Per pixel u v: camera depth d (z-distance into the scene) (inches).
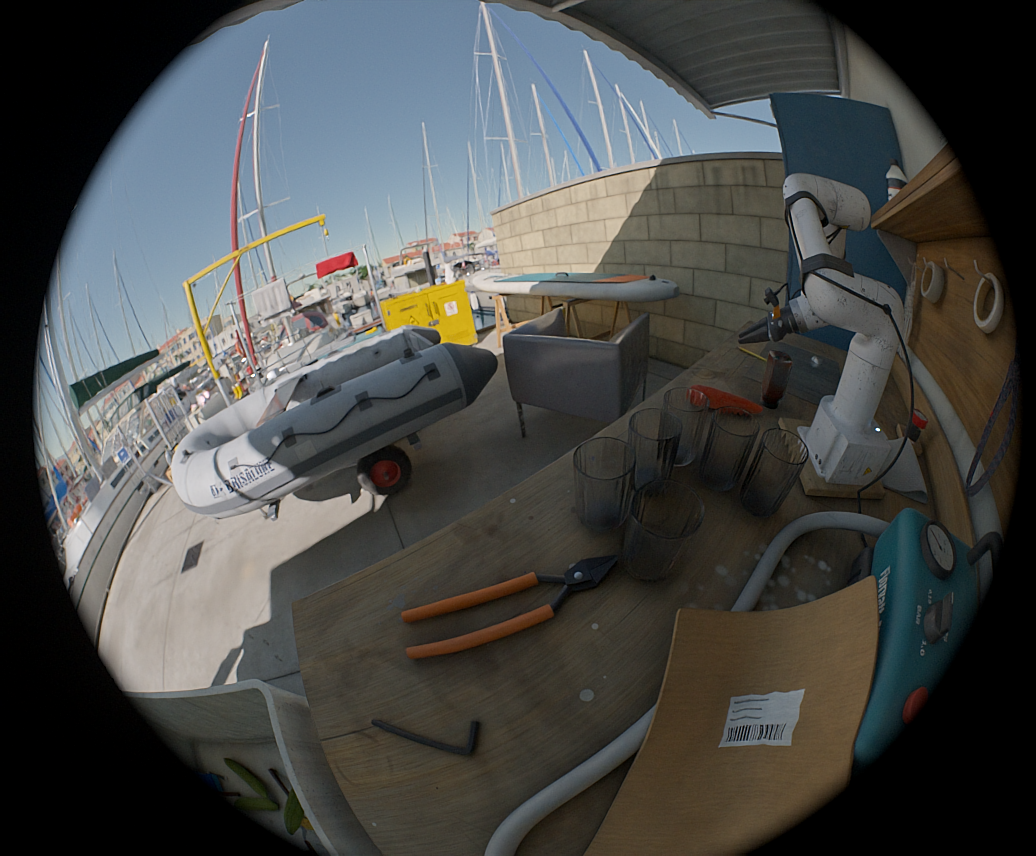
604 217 94.50
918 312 8.31
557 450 69.18
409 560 11.85
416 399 48.51
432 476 66.86
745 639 5.54
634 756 3.63
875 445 7.07
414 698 6.08
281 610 32.91
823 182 6.46
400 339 80.35
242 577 37.21
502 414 87.45
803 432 13.08
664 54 22.41
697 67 24.05
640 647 7.23
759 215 49.64
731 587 8.07
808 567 7.08
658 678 6.00
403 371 48.45
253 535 49.51
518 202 127.22
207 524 50.35
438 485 63.86
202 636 18.44
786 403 17.22
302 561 44.54
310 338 224.28
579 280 86.98
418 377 48.82
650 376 95.01
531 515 13.65
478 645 8.18
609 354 48.46
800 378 19.75
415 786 2.71
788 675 3.38
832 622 3.32
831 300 7.45
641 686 5.92
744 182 47.45
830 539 7.48
